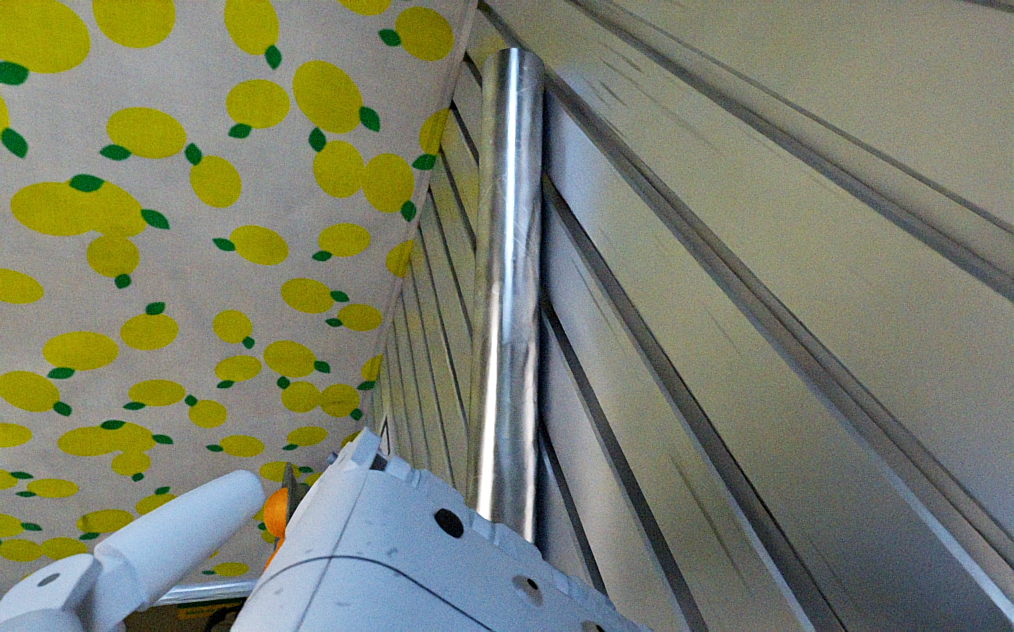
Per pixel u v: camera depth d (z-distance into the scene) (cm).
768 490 14.4
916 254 11.6
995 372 10.2
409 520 8.2
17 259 47.5
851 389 13.9
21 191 44.2
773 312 16.3
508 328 25.5
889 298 12.1
